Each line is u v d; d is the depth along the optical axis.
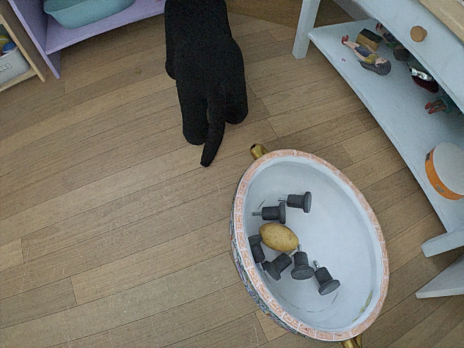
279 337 0.601
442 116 0.736
